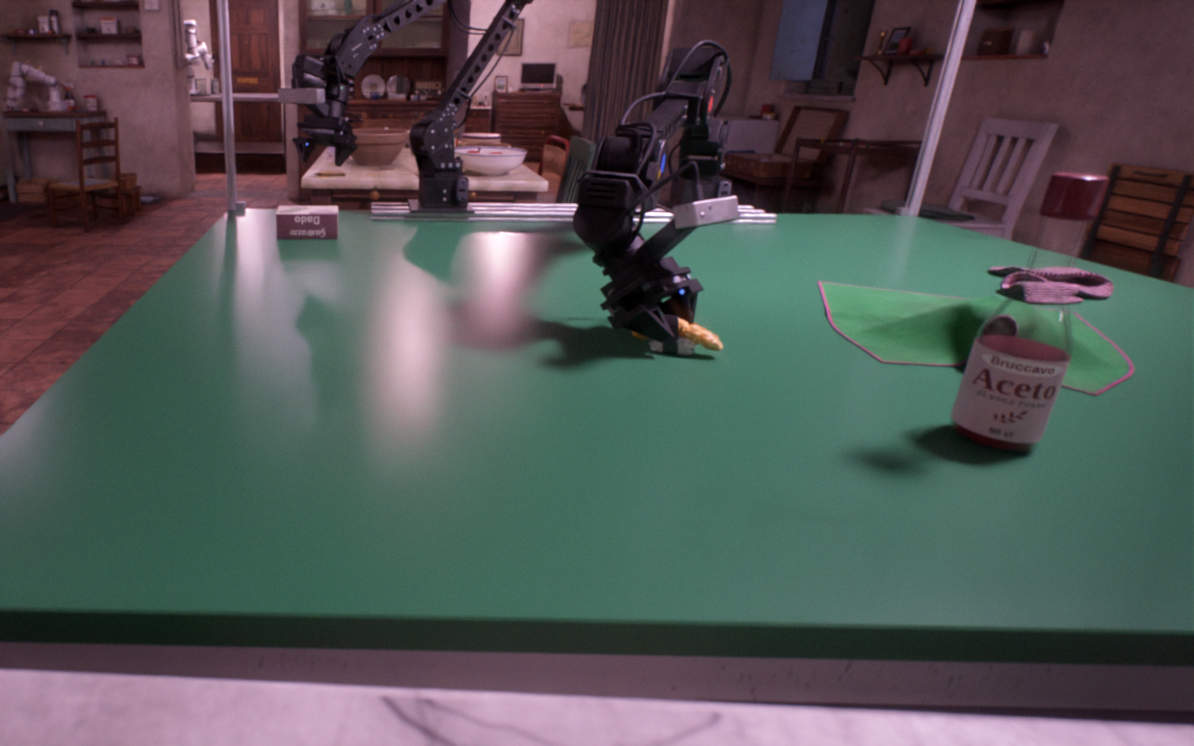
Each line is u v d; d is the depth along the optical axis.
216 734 0.263
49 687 0.283
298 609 0.420
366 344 0.830
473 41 9.131
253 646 0.425
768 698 0.442
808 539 0.486
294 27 5.972
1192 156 2.643
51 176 6.507
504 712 0.273
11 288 3.755
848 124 4.621
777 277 1.114
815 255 1.251
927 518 0.510
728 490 0.543
